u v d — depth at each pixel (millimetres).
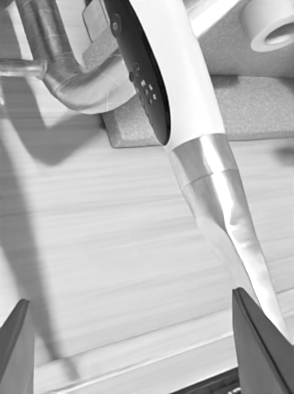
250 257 201
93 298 418
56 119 462
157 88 211
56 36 376
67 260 419
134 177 483
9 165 423
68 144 459
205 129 207
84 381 366
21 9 385
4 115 438
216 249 209
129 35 218
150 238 467
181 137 207
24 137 440
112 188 466
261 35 452
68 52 375
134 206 471
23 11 384
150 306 442
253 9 449
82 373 367
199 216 205
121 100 335
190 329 425
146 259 457
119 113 475
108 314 420
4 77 451
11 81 453
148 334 405
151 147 506
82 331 403
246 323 142
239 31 494
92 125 480
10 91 449
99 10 501
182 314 455
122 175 476
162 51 212
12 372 135
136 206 472
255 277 199
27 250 405
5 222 404
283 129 588
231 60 544
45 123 455
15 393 137
